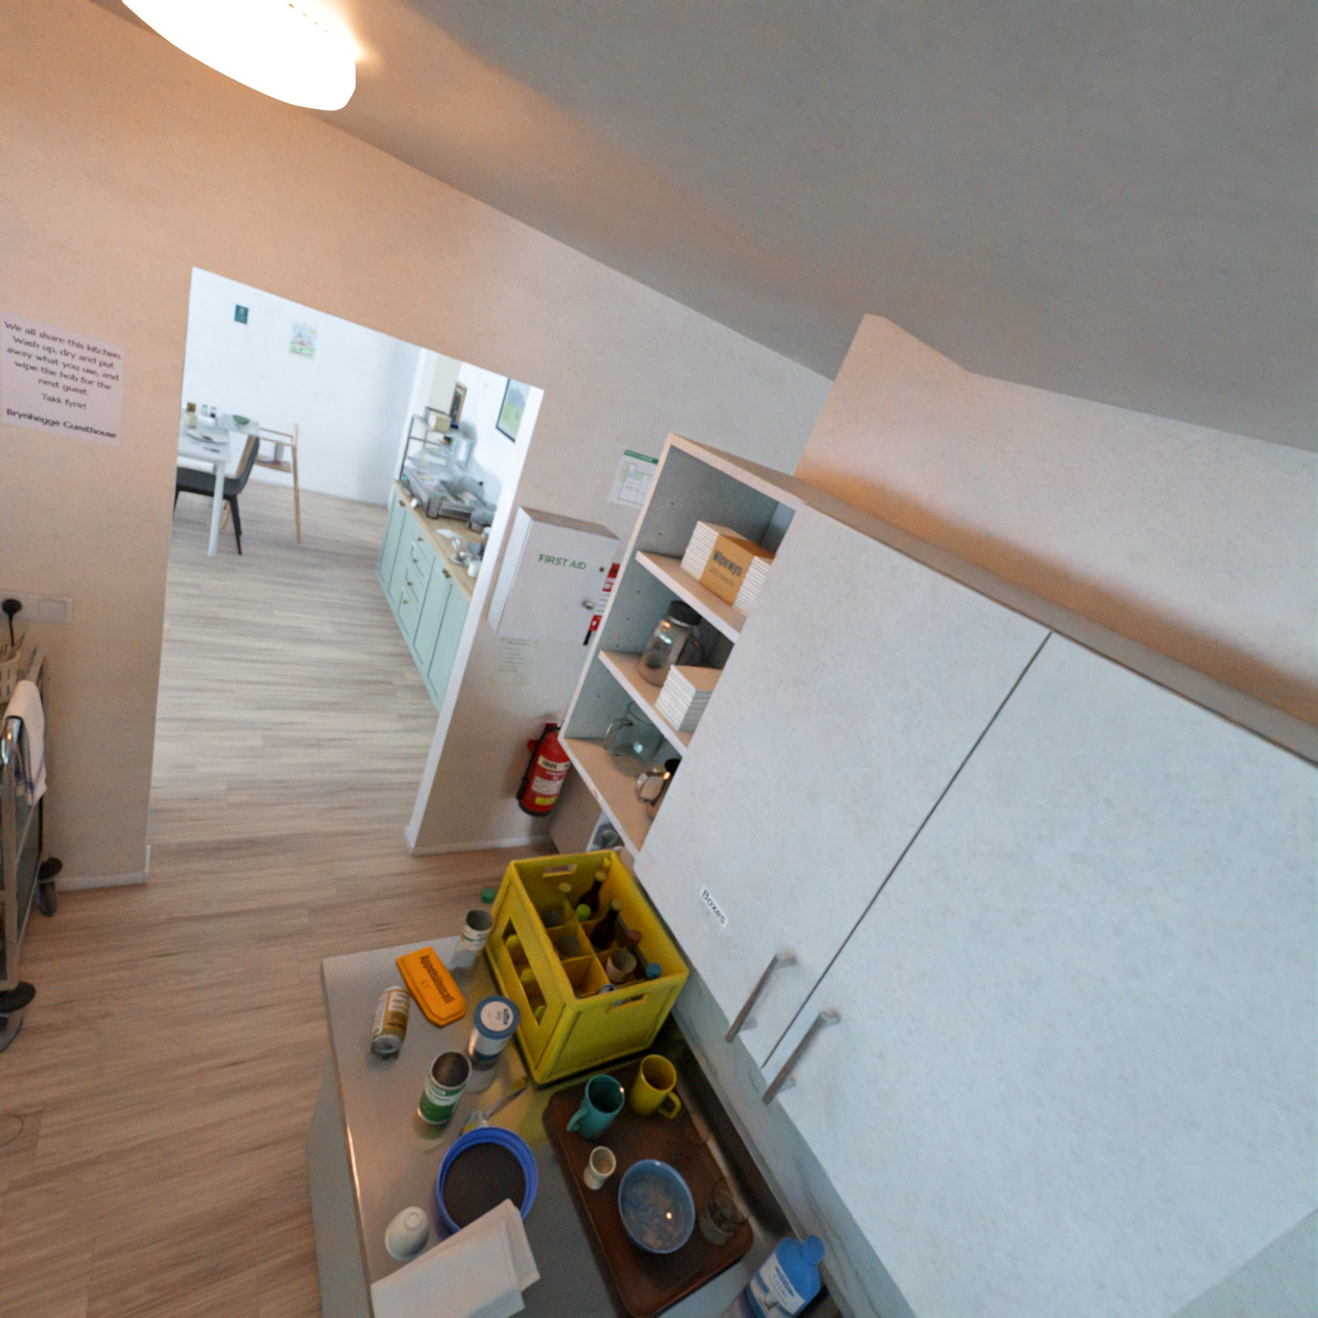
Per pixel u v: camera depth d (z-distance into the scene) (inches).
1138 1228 22.09
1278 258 15.72
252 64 34.21
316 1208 64.87
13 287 59.12
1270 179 13.09
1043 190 17.00
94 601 74.46
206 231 63.31
